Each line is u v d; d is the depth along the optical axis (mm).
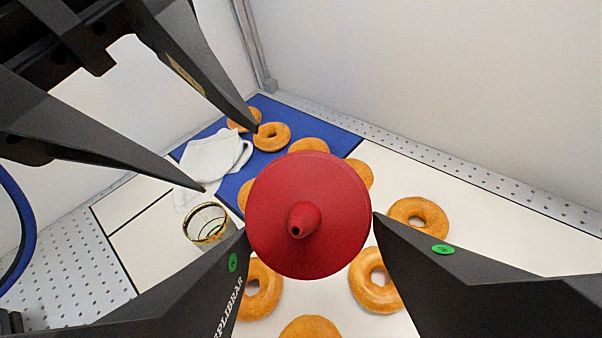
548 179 453
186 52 99
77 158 113
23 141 102
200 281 71
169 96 677
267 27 698
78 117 85
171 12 99
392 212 451
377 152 597
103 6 106
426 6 409
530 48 356
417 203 454
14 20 89
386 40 491
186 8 101
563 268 384
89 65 108
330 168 92
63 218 614
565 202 452
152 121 673
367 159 588
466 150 527
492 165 509
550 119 394
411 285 80
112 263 512
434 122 536
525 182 485
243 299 393
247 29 714
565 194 450
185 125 746
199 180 583
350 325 378
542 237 418
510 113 427
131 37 562
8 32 89
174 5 100
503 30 364
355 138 640
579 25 312
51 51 98
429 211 441
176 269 480
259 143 635
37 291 495
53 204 592
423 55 462
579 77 342
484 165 521
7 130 79
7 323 431
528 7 332
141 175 672
